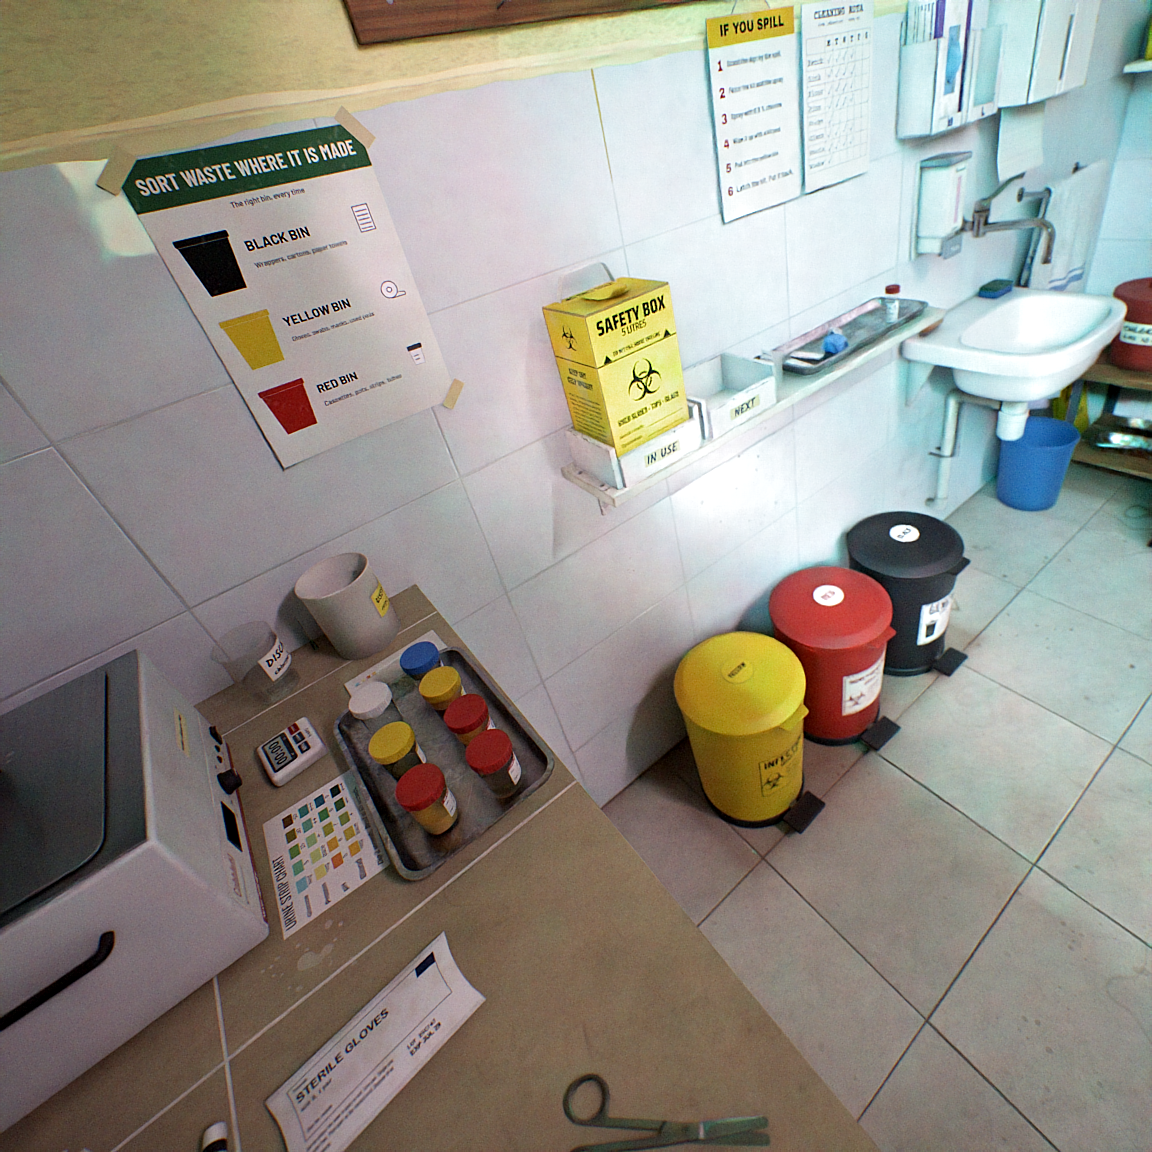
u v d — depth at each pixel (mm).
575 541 1200
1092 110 1859
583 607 1279
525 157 881
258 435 798
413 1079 475
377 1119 460
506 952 537
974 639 1812
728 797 1418
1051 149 1791
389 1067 475
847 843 1404
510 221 900
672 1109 435
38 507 690
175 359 718
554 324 937
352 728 773
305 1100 468
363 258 798
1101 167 1830
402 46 753
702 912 1339
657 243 1070
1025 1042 1079
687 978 498
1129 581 1885
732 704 1276
